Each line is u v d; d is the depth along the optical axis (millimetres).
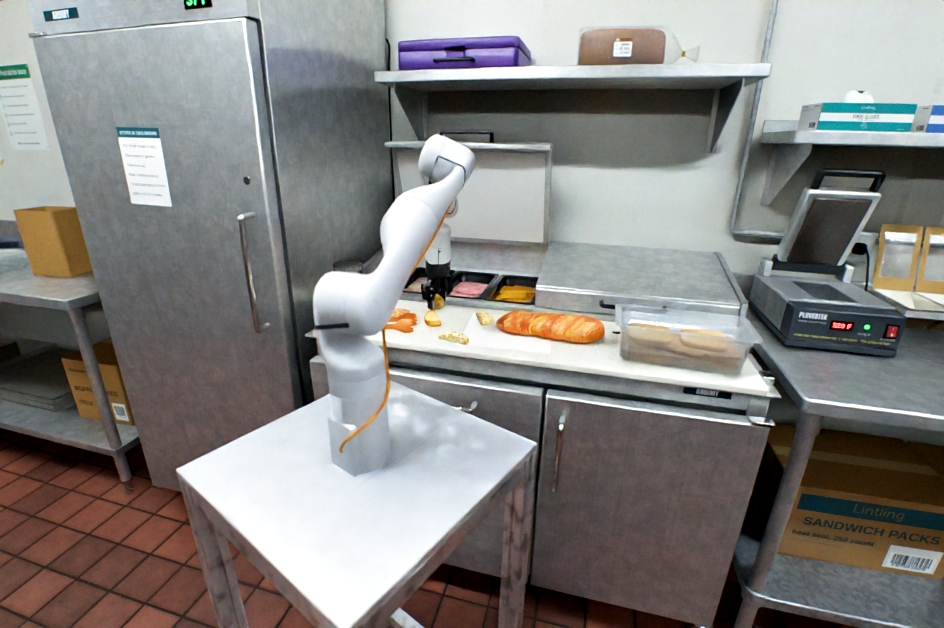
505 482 770
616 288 1383
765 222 1589
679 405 1162
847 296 1302
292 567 585
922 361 1185
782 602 1219
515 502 870
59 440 1909
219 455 793
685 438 1099
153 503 1876
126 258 1389
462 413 930
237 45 1068
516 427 1218
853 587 1257
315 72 1320
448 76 1429
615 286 1395
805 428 1056
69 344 2572
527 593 1521
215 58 1094
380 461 767
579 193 1729
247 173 1175
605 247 1666
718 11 1428
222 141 1164
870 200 1254
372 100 1664
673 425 1097
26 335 2935
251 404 1447
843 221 1308
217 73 1106
